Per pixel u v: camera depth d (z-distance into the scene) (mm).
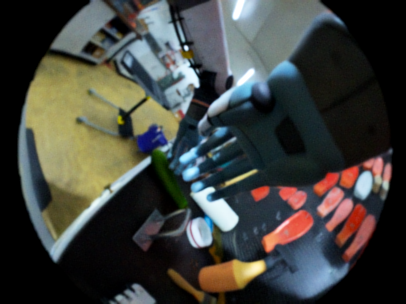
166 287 86
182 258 177
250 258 255
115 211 121
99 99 919
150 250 130
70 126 471
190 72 4261
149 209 195
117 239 93
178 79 4100
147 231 133
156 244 151
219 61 148
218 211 381
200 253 243
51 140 252
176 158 278
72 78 432
